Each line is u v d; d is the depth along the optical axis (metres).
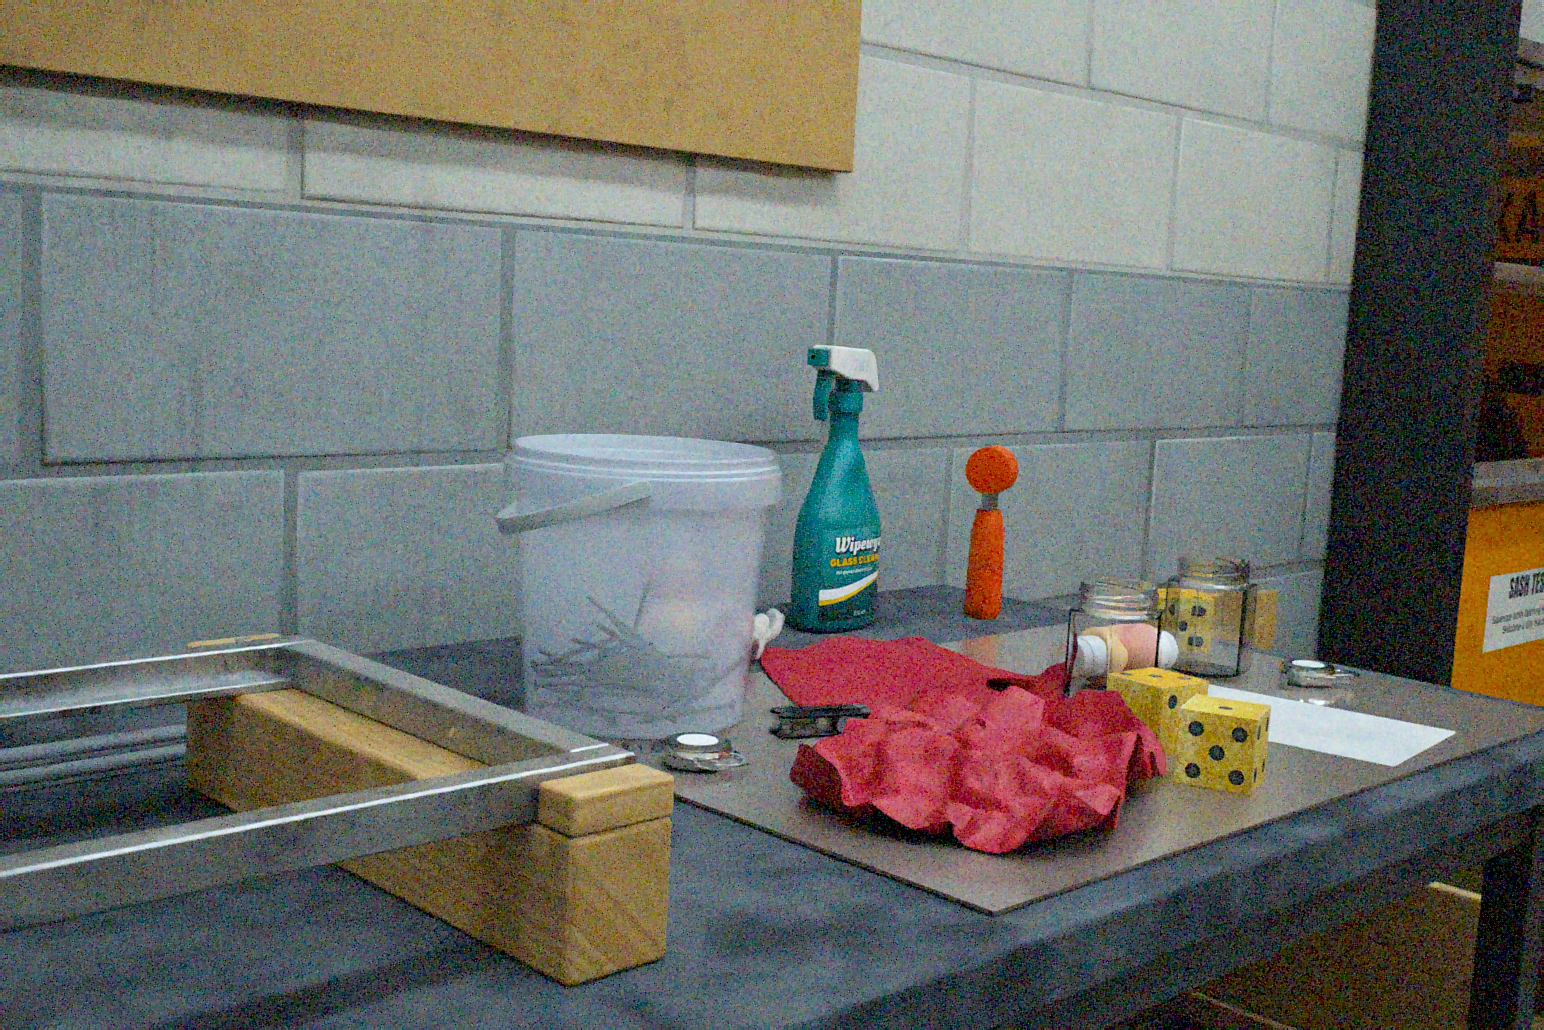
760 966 0.812
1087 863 0.978
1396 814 1.136
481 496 1.505
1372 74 2.493
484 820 0.766
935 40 1.836
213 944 0.804
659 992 0.776
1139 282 2.156
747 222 1.682
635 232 1.589
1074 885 0.941
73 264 1.235
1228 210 2.274
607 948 0.787
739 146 1.634
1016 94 1.943
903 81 1.811
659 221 1.605
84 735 1.145
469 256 1.467
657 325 1.620
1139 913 0.930
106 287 1.253
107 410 1.265
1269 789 1.152
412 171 1.416
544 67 1.469
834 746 1.133
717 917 0.873
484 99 1.431
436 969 0.789
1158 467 2.236
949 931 0.870
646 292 1.606
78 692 0.939
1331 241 2.475
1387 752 1.266
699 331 1.658
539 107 1.470
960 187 1.896
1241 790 1.137
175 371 1.298
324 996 0.753
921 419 1.899
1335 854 1.082
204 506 1.328
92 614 1.277
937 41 1.838
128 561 1.291
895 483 1.884
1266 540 2.453
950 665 1.428
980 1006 0.840
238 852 0.684
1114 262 2.114
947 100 1.863
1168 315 2.210
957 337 1.924
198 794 1.031
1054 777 1.033
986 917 0.893
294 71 1.311
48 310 1.226
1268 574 2.472
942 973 0.818
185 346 1.301
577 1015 0.747
